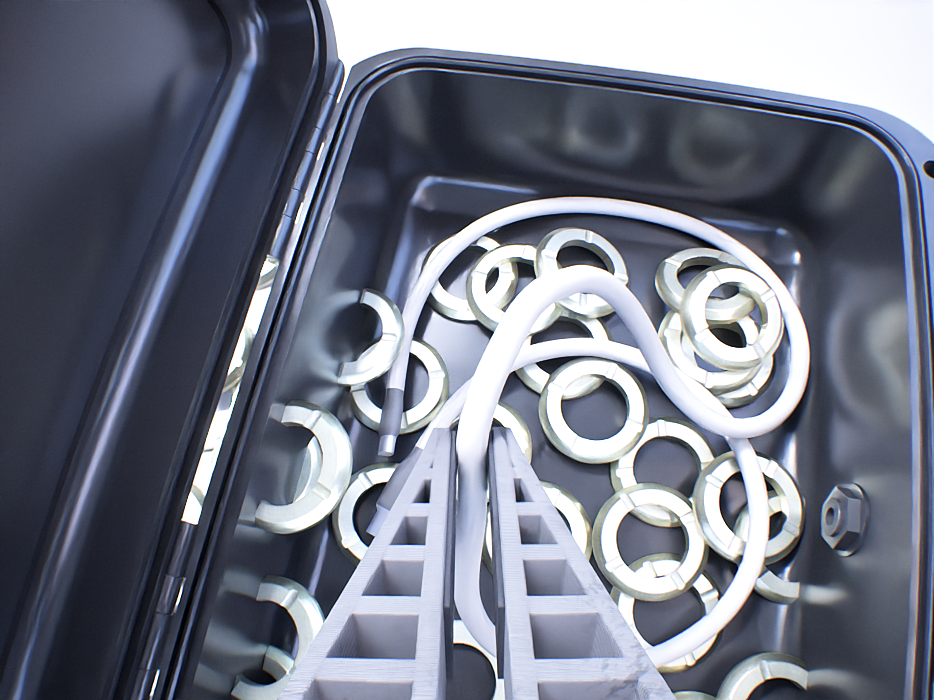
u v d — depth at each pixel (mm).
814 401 227
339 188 211
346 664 81
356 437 245
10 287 148
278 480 197
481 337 257
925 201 191
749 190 243
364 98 223
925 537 157
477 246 266
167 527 169
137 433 174
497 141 251
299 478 214
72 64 157
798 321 238
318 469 216
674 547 222
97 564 162
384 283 263
